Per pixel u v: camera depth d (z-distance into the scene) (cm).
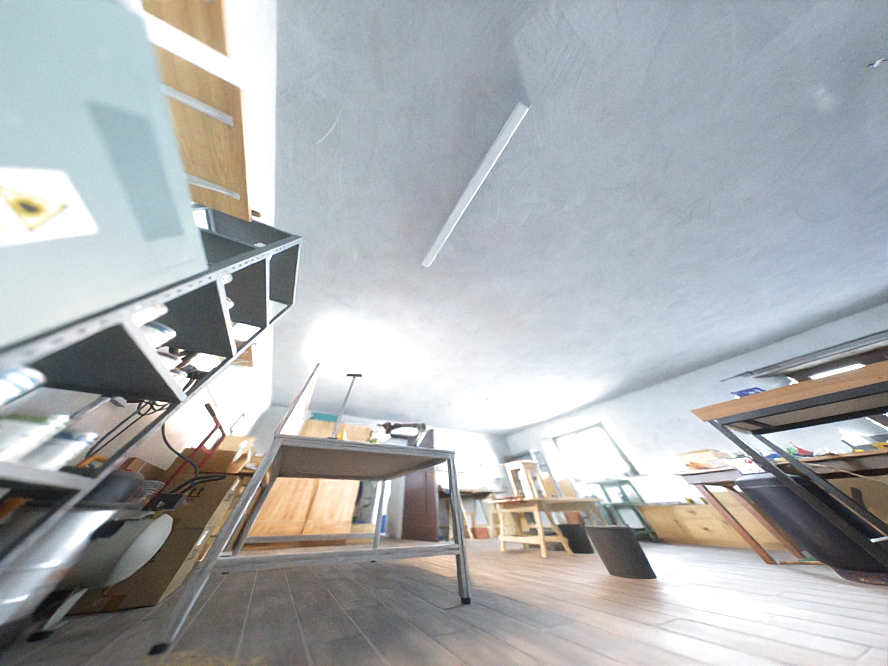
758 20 100.2
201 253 60.0
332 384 373.9
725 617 78.6
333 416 423.4
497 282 211.4
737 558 179.7
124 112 34.3
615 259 194.6
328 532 287.0
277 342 282.0
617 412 413.8
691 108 122.0
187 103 70.9
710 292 223.9
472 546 267.4
